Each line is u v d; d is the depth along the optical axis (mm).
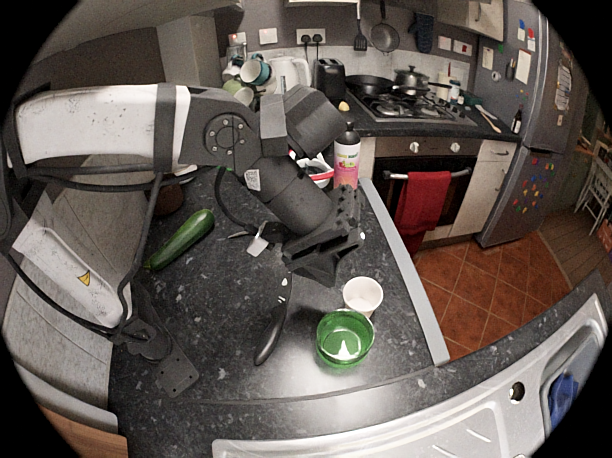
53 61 193
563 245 1522
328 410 314
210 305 449
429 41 1094
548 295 1233
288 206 269
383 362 361
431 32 1051
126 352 368
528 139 958
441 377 326
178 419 292
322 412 312
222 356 380
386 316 419
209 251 542
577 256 1398
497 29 771
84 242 358
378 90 1099
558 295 1204
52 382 172
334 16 1035
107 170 161
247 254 532
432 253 1632
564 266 1365
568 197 1685
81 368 260
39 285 216
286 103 234
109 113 140
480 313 1273
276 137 208
